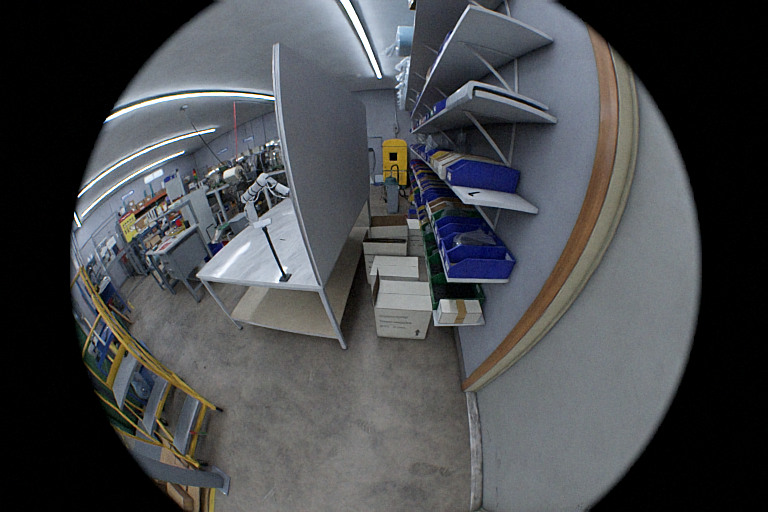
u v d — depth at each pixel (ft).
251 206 4.951
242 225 8.206
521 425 1.602
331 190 3.101
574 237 1.076
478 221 3.217
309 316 4.496
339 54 5.154
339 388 3.700
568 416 0.898
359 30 3.065
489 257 2.498
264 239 4.364
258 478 1.574
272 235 4.511
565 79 0.532
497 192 1.982
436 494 1.680
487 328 2.897
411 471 2.180
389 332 4.646
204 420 2.220
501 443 1.844
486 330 2.925
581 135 0.724
